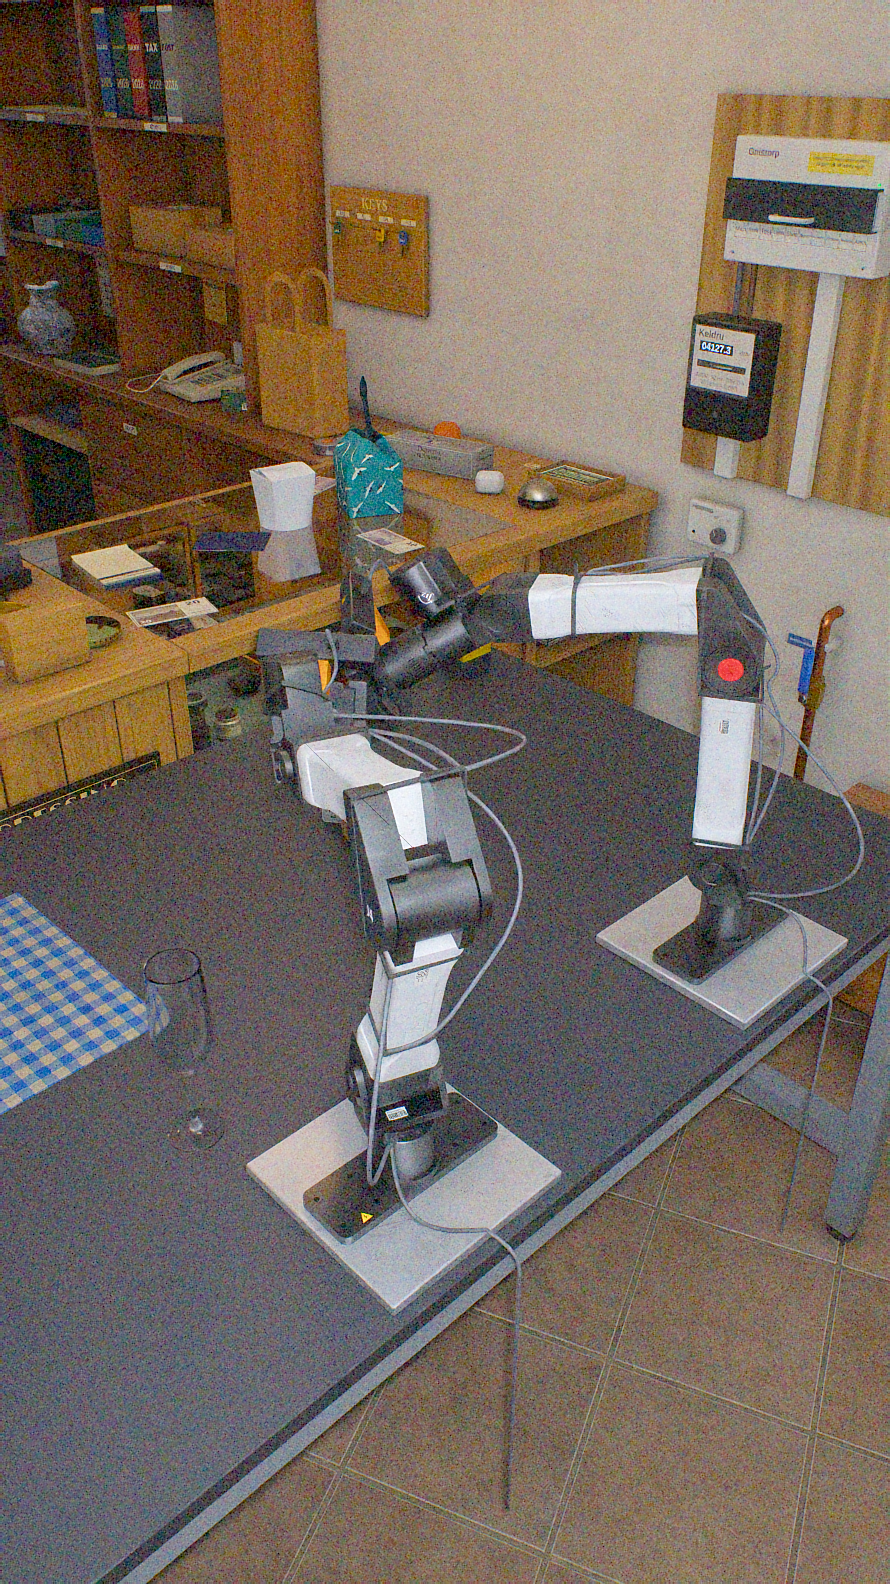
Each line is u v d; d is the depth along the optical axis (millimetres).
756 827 1361
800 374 2232
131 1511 914
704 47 2163
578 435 2694
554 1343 1883
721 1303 1943
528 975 1444
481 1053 1332
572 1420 1777
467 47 2539
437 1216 1129
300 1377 1007
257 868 1631
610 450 2643
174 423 3199
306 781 1088
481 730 1962
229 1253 1110
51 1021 1372
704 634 1250
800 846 1680
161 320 3507
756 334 2194
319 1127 1222
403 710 1393
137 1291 1076
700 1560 1613
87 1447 956
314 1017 1381
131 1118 1250
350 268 3009
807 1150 2214
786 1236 2053
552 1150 1215
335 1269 1096
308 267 2899
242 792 1797
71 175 3793
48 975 1440
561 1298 1950
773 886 1599
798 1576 1596
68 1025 1367
